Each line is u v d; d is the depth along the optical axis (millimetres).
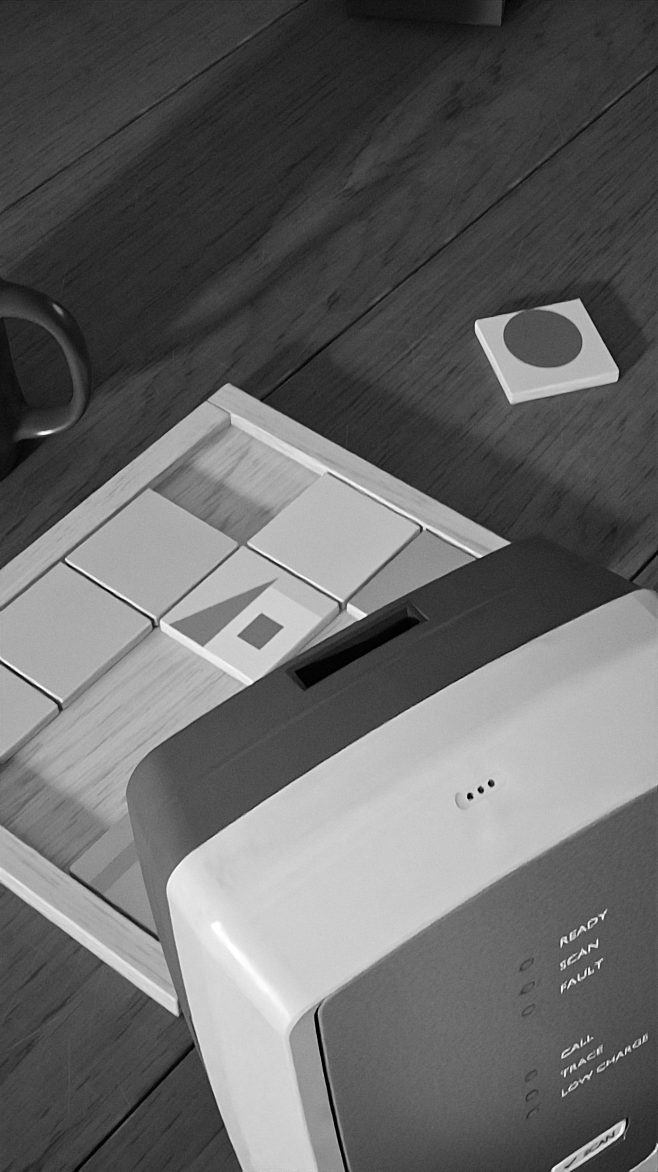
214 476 795
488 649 405
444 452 806
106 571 754
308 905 379
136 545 763
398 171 929
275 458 801
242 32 1009
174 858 388
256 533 774
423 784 385
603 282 873
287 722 402
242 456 802
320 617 736
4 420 784
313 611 738
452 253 889
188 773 401
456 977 408
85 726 713
